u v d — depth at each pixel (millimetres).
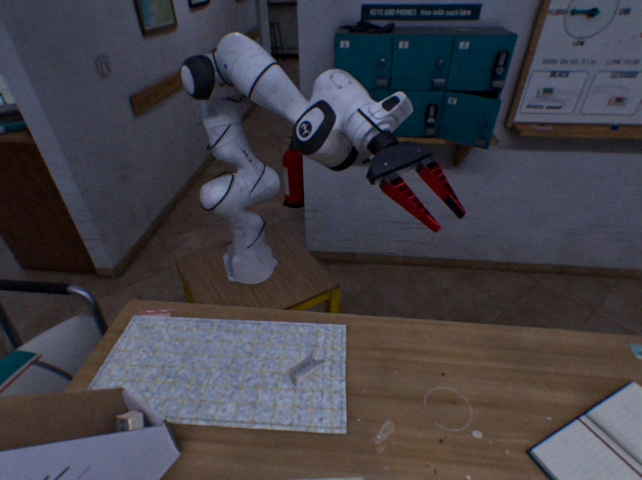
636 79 1722
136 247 2609
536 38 1654
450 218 2268
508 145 1974
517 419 715
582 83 1751
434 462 654
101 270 2392
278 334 876
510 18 1646
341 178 2181
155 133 2789
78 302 2248
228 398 747
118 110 2349
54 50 1843
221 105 1022
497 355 832
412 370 802
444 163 2066
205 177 3587
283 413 720
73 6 1950
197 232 2838
